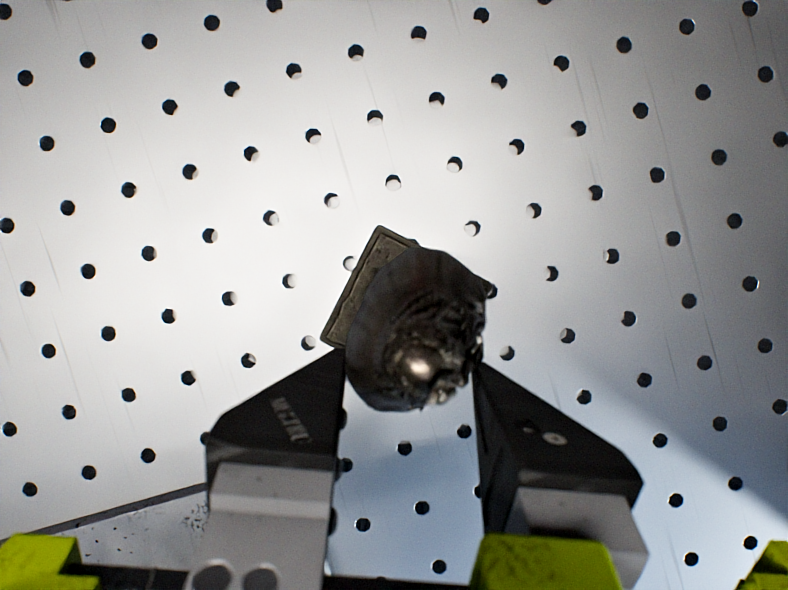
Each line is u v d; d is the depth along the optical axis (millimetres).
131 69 226
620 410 236
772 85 228
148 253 238
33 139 228
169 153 229
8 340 233
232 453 114
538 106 228
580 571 97
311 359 234
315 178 229
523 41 226
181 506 229
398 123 228
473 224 243
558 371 235
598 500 119
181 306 233
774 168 230
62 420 236
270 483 112
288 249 231
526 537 102
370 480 238
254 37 226
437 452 237
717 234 232
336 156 229
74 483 237
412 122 228
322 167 229
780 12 226
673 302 234
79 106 227
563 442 130
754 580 107
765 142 229
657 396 236
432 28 226
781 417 237
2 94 227
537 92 228
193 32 225
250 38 226
